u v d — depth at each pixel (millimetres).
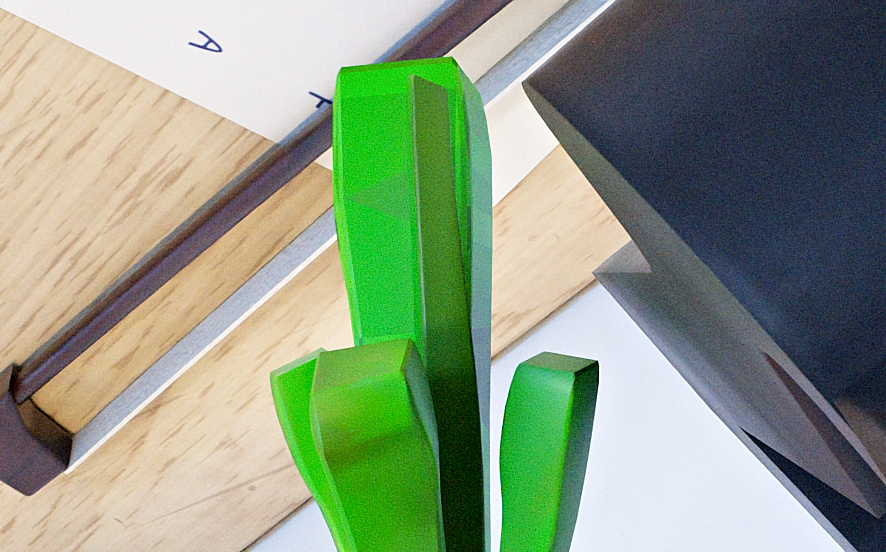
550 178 462
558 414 112
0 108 441
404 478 111
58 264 476
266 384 510
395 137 120
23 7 419
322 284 484
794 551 408
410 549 113
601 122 54
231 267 479
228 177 458
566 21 421
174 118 445
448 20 418
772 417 79
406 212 120
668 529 438
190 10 422
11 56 430
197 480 536
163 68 433
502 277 485
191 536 554
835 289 52
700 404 446
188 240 461
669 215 53
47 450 511
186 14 423
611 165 54
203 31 426
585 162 61
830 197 52
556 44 420
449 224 115
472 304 120
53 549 556
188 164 455
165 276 469
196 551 558
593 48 56
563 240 476
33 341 495
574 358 113
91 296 485
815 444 69
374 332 120
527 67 425
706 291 59
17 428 503
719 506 429
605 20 57
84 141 449
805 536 407
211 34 427
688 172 53
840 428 55
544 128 450
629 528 448
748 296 52
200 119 445
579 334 488
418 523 113
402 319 119
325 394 108
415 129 114
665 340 109
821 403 54
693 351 92
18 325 491
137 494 540
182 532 552
